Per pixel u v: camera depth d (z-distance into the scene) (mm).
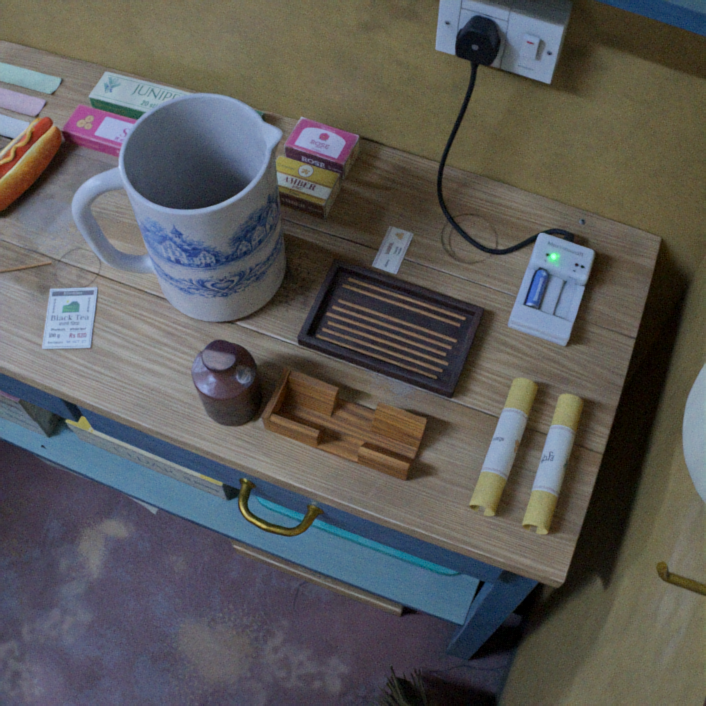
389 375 1004
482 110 1029
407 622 1715
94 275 1066
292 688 1658
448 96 1030
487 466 939
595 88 930
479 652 1688
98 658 1677
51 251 1082
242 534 1487
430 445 974
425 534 934
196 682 1660
